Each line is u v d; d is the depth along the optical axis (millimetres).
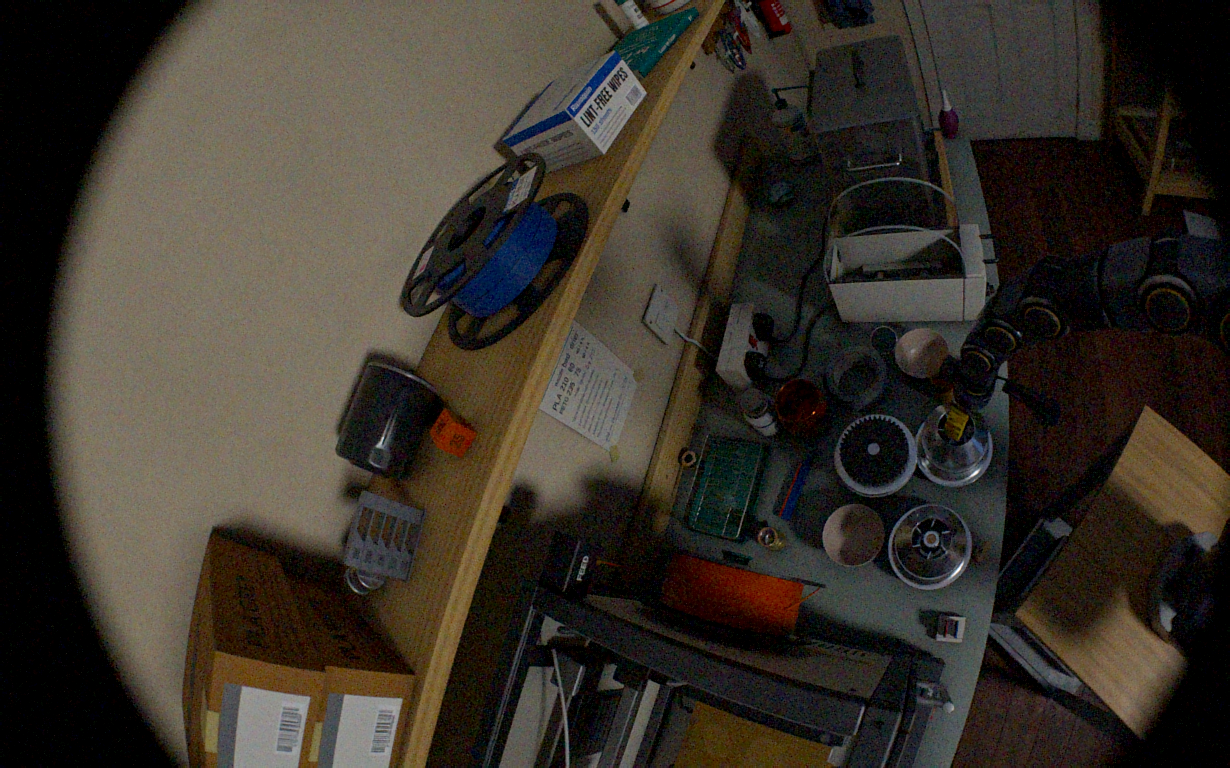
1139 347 1035
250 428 325
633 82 469
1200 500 325
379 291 434
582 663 402
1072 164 1420
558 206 454
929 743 443
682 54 503
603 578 745
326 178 368
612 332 749
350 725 213
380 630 309
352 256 405
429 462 368
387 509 311
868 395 709
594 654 437
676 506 870
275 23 271
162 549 239
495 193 398
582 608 370
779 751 463
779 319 935
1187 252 130
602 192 414
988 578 513
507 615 579
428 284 384
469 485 321
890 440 593
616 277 752
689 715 590
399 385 352
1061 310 236
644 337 820
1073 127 1396
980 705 939
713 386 952
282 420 353
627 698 396
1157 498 381
